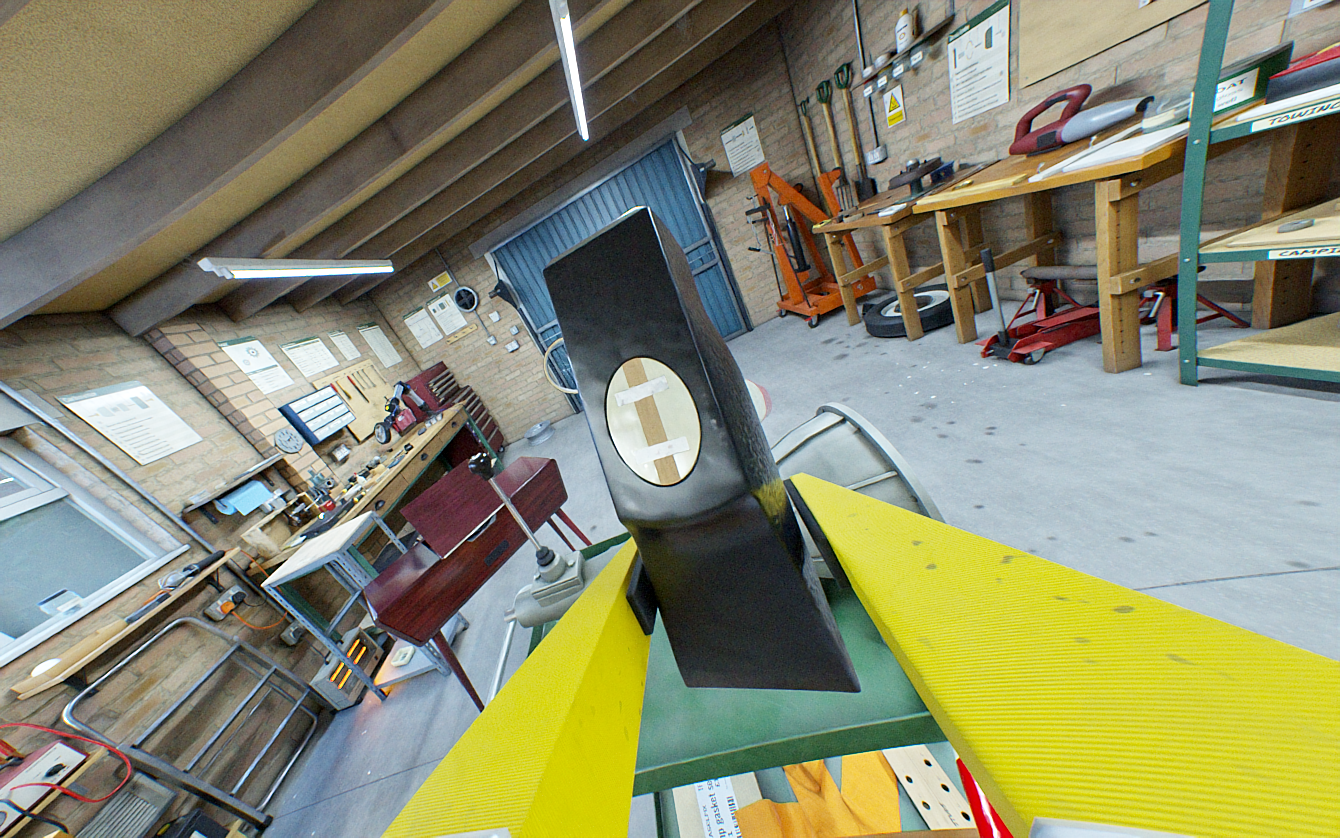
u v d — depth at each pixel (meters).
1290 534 1.152
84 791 1.645
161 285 2.206
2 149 1.270
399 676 2.090
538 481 1.896
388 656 2.286
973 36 2.140
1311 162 1.484
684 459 0.072
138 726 1.788
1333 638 0.999
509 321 4.495
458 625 2.254
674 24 2.582
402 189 2.485
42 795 1.484
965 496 1.546
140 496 2.058
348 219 2.571
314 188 1.973
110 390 2.142
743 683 0.082
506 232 4.140
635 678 0.073
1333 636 1.001
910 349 2.558
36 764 1.491
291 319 3.352
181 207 1.492
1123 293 1.628
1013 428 1.714
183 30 1.158
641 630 0.083
